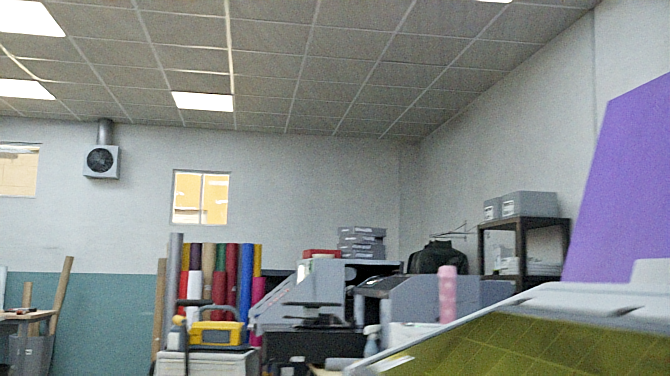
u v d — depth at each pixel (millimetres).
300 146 7537
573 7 3931
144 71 5389
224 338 3569
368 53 4803
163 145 7299
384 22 4221
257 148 7457
